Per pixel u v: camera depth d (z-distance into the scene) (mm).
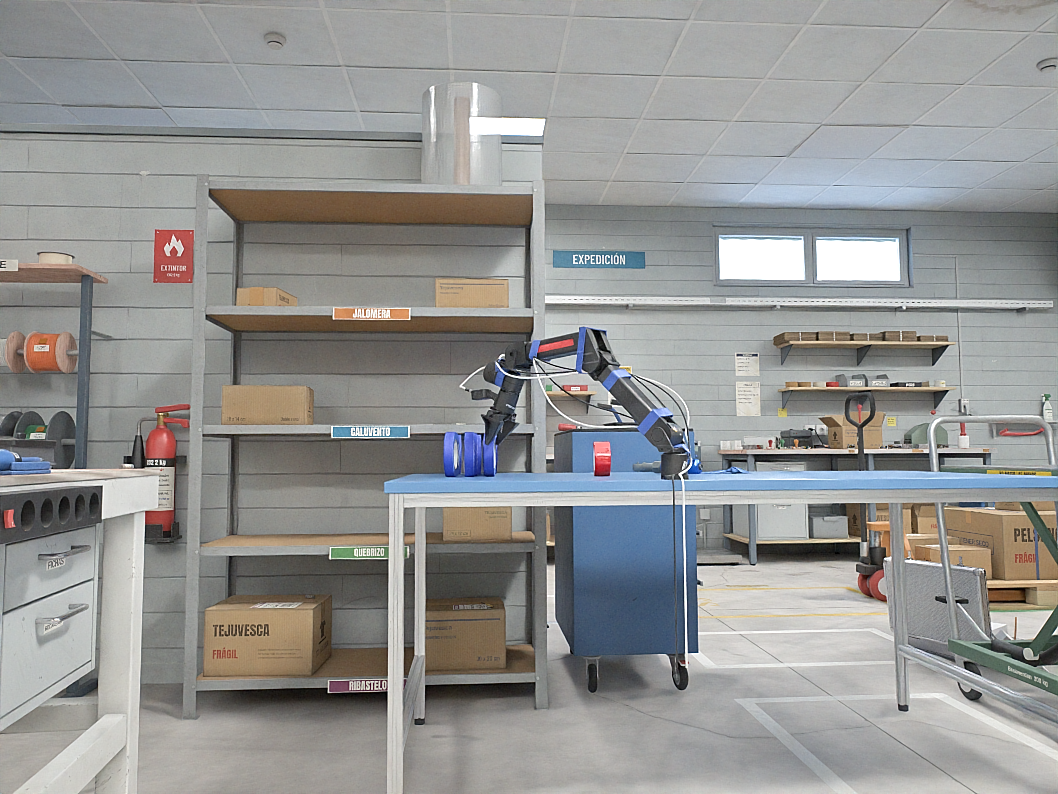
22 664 1257
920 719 2597
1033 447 7183
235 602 2830
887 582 3564
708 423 6988
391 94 4891
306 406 2842
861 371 7121
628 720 2601
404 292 3221
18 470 1128
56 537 1375
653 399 6969
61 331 3115
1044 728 2506
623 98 4963
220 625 2707
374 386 3186
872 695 2850
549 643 3672
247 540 2873
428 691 2933
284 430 2723
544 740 2423
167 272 3158
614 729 2517
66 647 1419
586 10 3981
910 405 7130
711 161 6040
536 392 2790
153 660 3051
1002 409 7188
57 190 3154
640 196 6847
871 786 2076
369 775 2164
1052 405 7225
